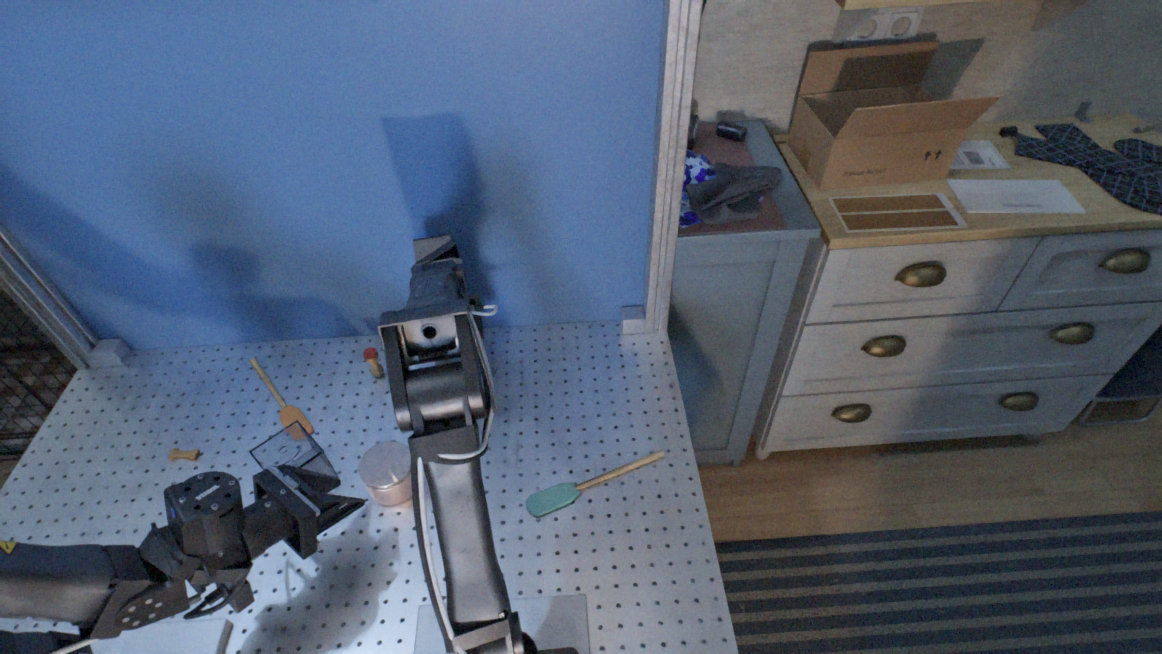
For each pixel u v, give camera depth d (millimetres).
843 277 1270
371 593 825
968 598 1512
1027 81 1401
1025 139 1387
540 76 823
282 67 797
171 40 767
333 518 806
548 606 791
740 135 1338
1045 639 1443
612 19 777
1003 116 1460
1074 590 1517
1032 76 1393
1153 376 1655
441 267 832
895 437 1699
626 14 773
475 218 979
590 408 1021
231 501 648
